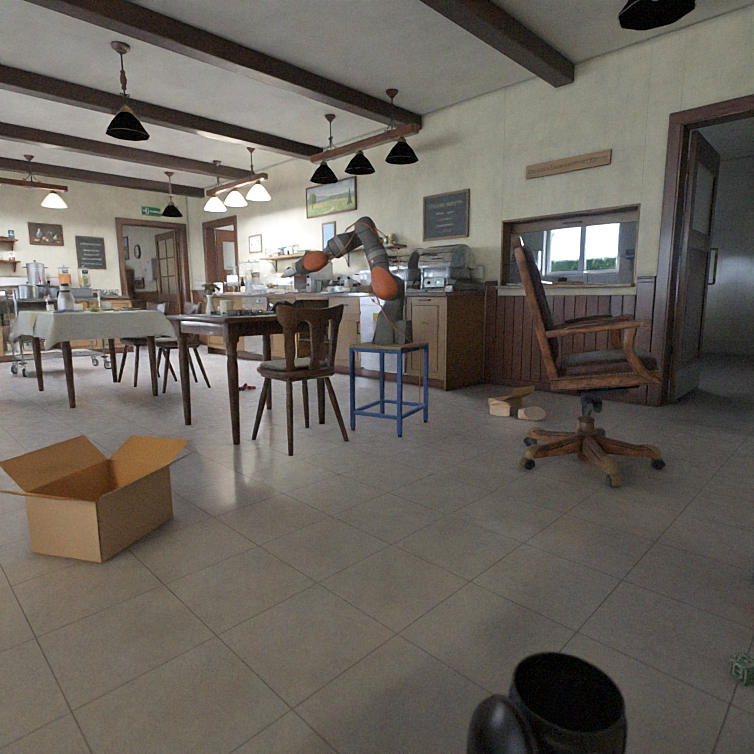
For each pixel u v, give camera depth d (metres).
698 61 3.420
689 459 2.615
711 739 0.972
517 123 4.388
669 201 3.620
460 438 3.030
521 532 1.825
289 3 3.137
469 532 1.828
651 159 3.689
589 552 1.680
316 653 1.214
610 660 1.184
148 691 1.101
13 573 1.578
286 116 5.103
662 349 3.768
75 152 6.308
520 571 1.568
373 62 3.938
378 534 1.818
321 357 3.308
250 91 4.476
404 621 1.331
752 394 4.282
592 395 2.471
